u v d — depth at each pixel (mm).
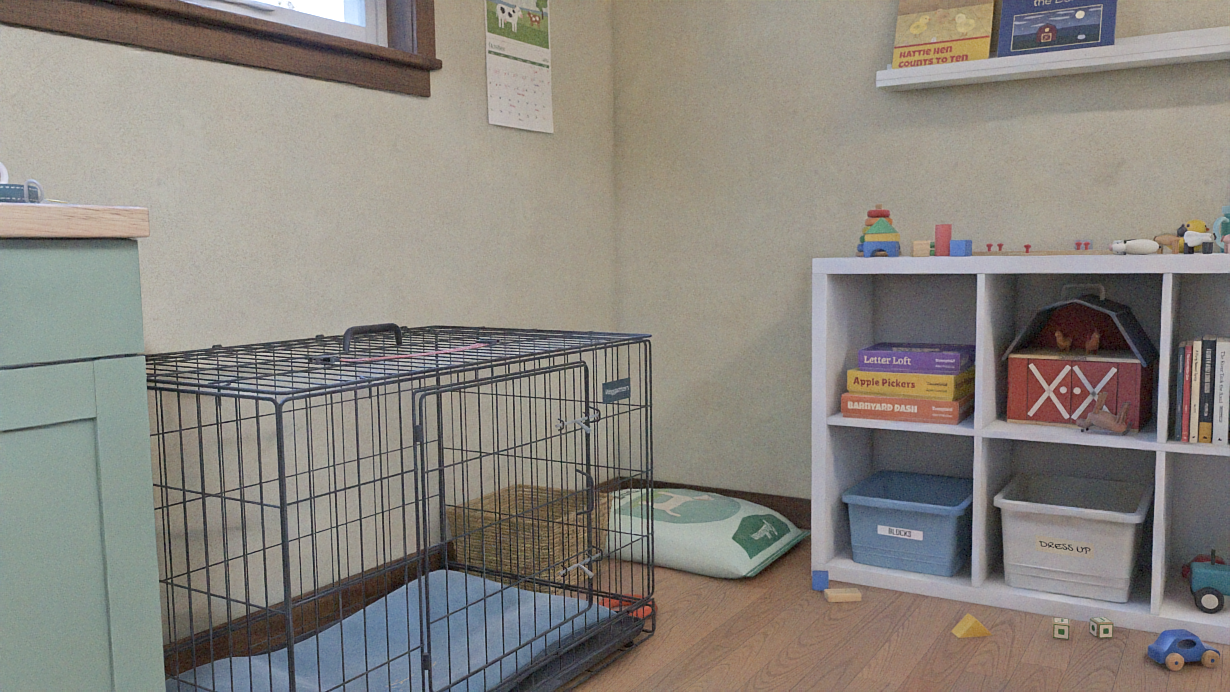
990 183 2515
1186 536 2332
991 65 2391
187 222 1850
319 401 2132
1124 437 2088
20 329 1168
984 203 2527
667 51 2957
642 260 3065
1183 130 2285
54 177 1640
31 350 1179
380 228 2264
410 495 2379
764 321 2871
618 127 3068
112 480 1271
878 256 2524
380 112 2250
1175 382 2250
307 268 2091
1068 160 2416
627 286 3102
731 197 2891
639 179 3045
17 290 1163
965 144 2538
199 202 1869
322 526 2152
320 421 2137
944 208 2579
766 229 2843
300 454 2094
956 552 2312
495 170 2602
